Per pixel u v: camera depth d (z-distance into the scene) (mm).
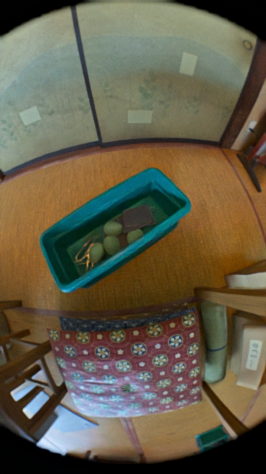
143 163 689
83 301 478
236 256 508
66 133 622
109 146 745
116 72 324
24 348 386
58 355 270
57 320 449
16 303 427
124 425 206
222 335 334
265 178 666
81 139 689
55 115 493
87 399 201
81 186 654
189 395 199
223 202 599
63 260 457
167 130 663
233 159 712
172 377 233
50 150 702
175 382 226
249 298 182
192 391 206
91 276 355
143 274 507
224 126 587
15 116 395
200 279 489
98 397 207
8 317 437
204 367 349
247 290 215
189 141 739
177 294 476
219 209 587
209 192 619
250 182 646
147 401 200
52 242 444
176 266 512
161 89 417
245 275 356
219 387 279
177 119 587
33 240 569
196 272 499
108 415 172
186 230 558
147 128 648
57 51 162
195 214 581
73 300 479
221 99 412
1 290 483
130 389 227
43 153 706
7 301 380
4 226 603
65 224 428
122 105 498
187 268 507
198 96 429
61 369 250
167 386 222
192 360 255
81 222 471
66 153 755
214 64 221
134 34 135
